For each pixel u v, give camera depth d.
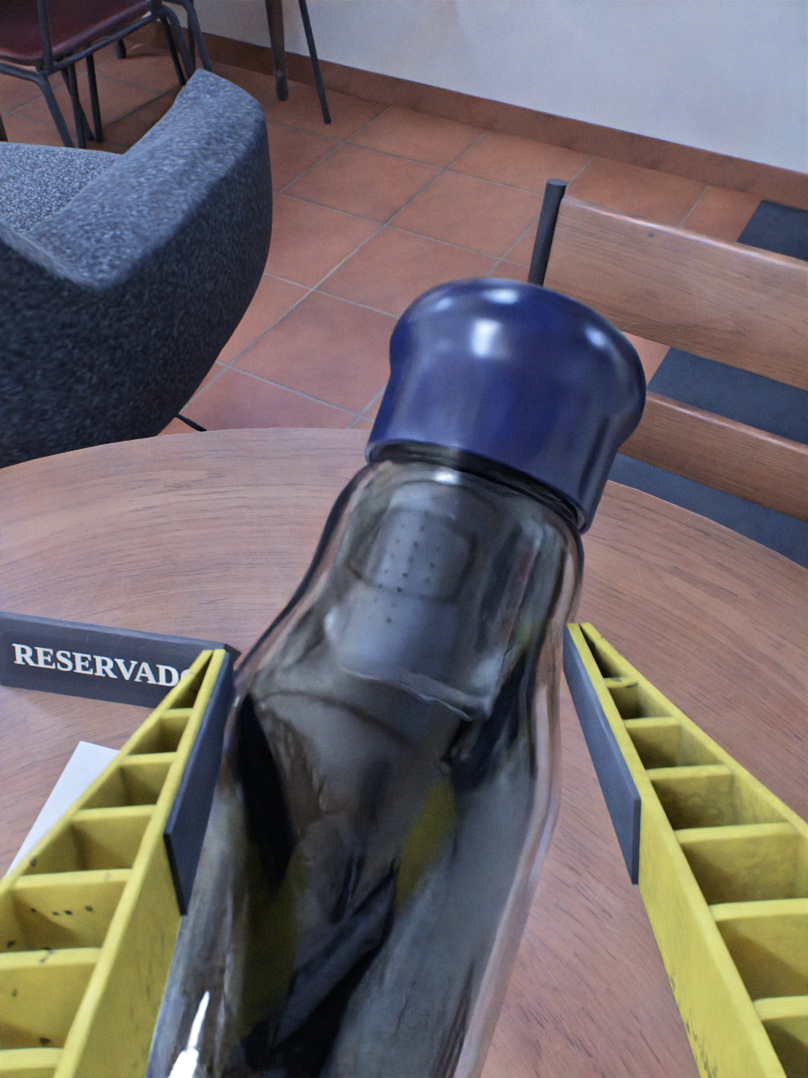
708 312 0.773
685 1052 0.450
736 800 0.126
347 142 2.670
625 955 0.479
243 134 1.171
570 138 2.605
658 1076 0.443
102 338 0.998
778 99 2.278
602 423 0.180
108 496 0.701
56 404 1.011
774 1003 0.090
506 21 2.488
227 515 0.687
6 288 0.888
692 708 0.575
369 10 2.665
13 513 0.690
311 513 0.687
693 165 2.481
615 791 0.134
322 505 0.692
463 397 0.174
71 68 2.443
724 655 0.601
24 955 0.104
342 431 0.746
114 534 0.675
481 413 0.172
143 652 0.564
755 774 0.546
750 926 0.102
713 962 0.096
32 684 0.587
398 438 0.178
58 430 1.039
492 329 0.174
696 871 0.115
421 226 2.365
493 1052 0.450
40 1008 0.105
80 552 0.664
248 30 2.915
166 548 0.666
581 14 2.379
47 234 1.006
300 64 2.891
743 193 2.460
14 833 0.526
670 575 0.645
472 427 0.172
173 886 0.127
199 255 1.087
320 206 2.435
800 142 2.318
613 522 0.679
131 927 0.108
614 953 0.480
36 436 1.030
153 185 1.063
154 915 0.117
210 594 0.638
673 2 2.253
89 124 2.760
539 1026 0.458
